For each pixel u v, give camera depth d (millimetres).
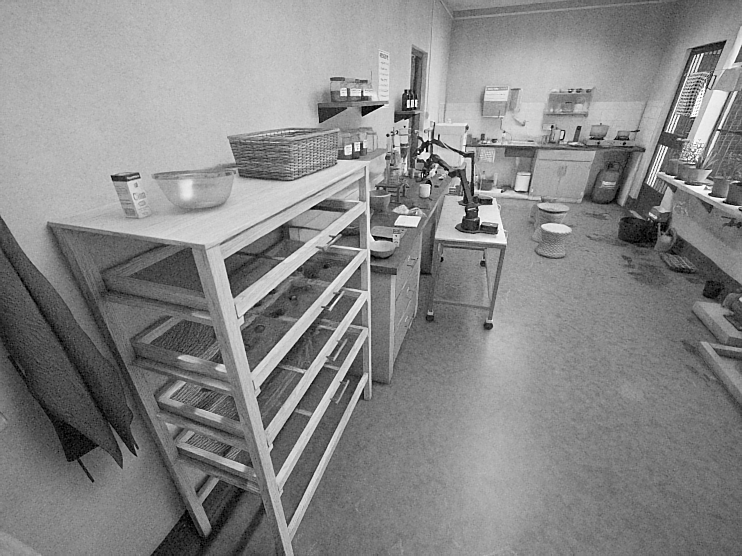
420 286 3154
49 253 764
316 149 1138
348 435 1776
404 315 2250
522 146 5330
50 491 838
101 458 950
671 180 3605
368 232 1499
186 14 999
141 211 748
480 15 5246
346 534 1374
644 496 1487
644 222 4039
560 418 1850
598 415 1864
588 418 1847
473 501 1479
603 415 1863
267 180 1076
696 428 1783
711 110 3564
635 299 2901
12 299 636
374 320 1895
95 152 823
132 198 724
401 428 1809
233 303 711
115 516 1017
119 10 828
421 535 1367
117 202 869
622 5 4675
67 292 810
